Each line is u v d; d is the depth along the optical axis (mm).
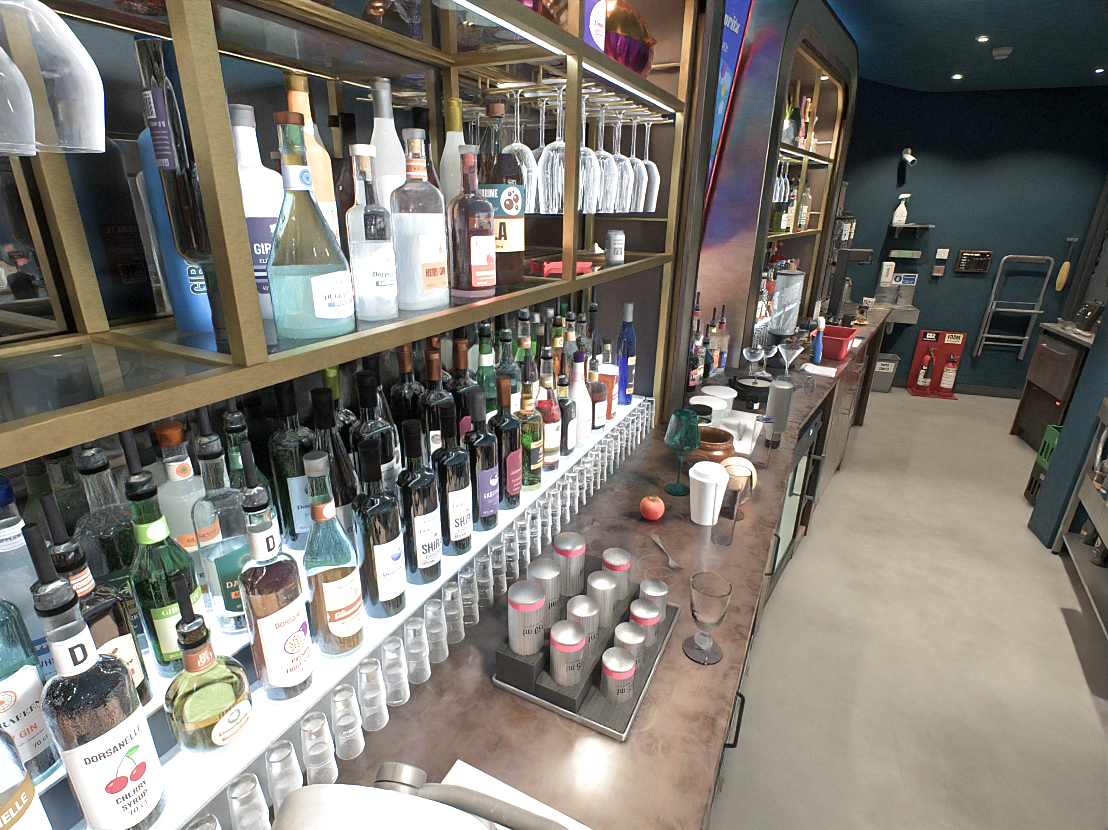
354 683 865
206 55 473
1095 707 2153
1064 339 4165
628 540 1358
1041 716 2112
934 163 5215
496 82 1296
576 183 1136
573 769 809
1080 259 5073
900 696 2190
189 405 510
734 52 2333
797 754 1953
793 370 2768
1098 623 2589
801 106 3334
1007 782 1868
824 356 2986
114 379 530
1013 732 2046
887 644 2448
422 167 840
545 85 1152
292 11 839
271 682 761
